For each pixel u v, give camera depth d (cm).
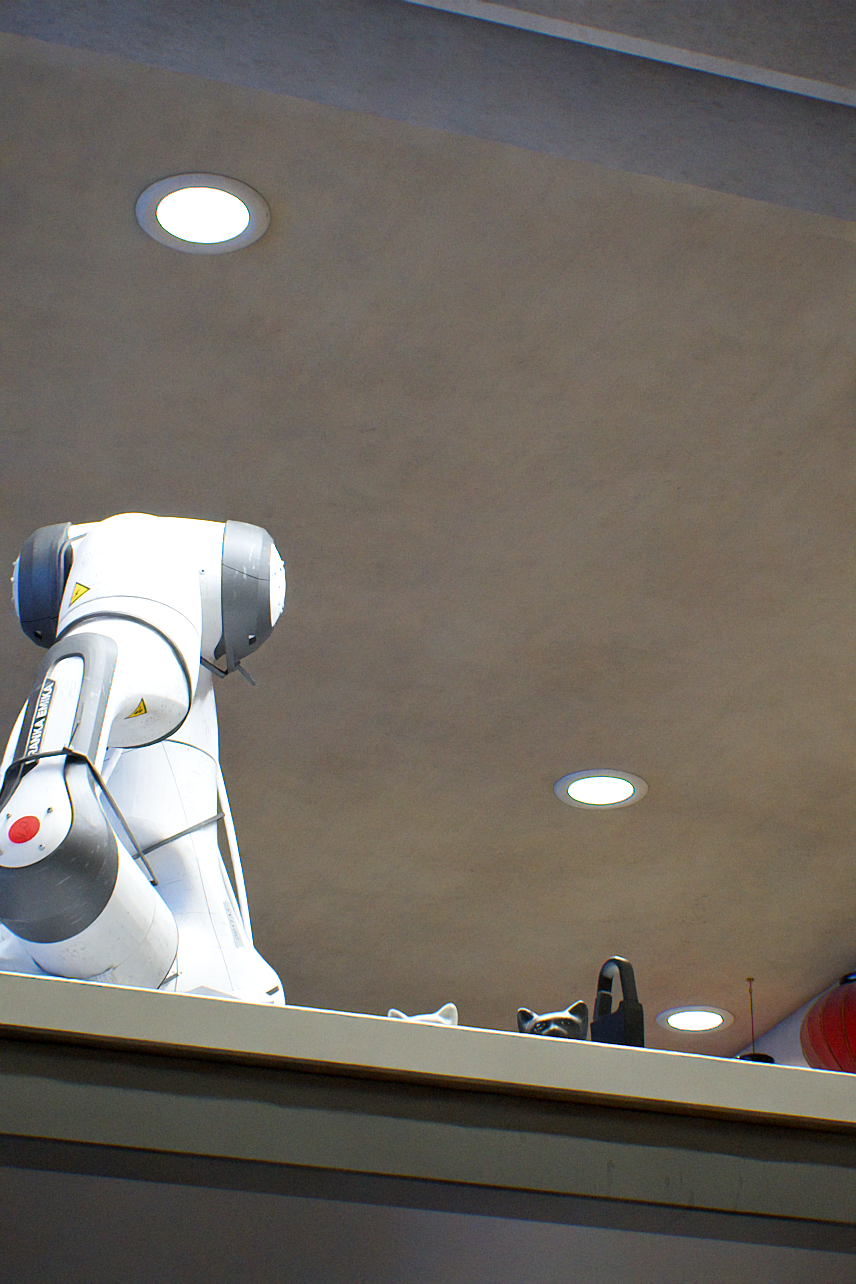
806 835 599.4
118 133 389.2
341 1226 143.0
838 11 355.0
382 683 538.5
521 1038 124.1
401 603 509.7
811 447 459.7
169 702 208.4
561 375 441.8
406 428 456.5
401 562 496.1
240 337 433.7
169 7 352.7
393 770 573.5
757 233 407.6
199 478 471.6
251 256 414.6
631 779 573.6
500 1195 122.6
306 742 562.3
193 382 445.3
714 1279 151.0
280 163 394.6
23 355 439.1
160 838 222.6
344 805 589.3
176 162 394.8
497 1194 122.4
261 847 609.7
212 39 352.7
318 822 597.3
